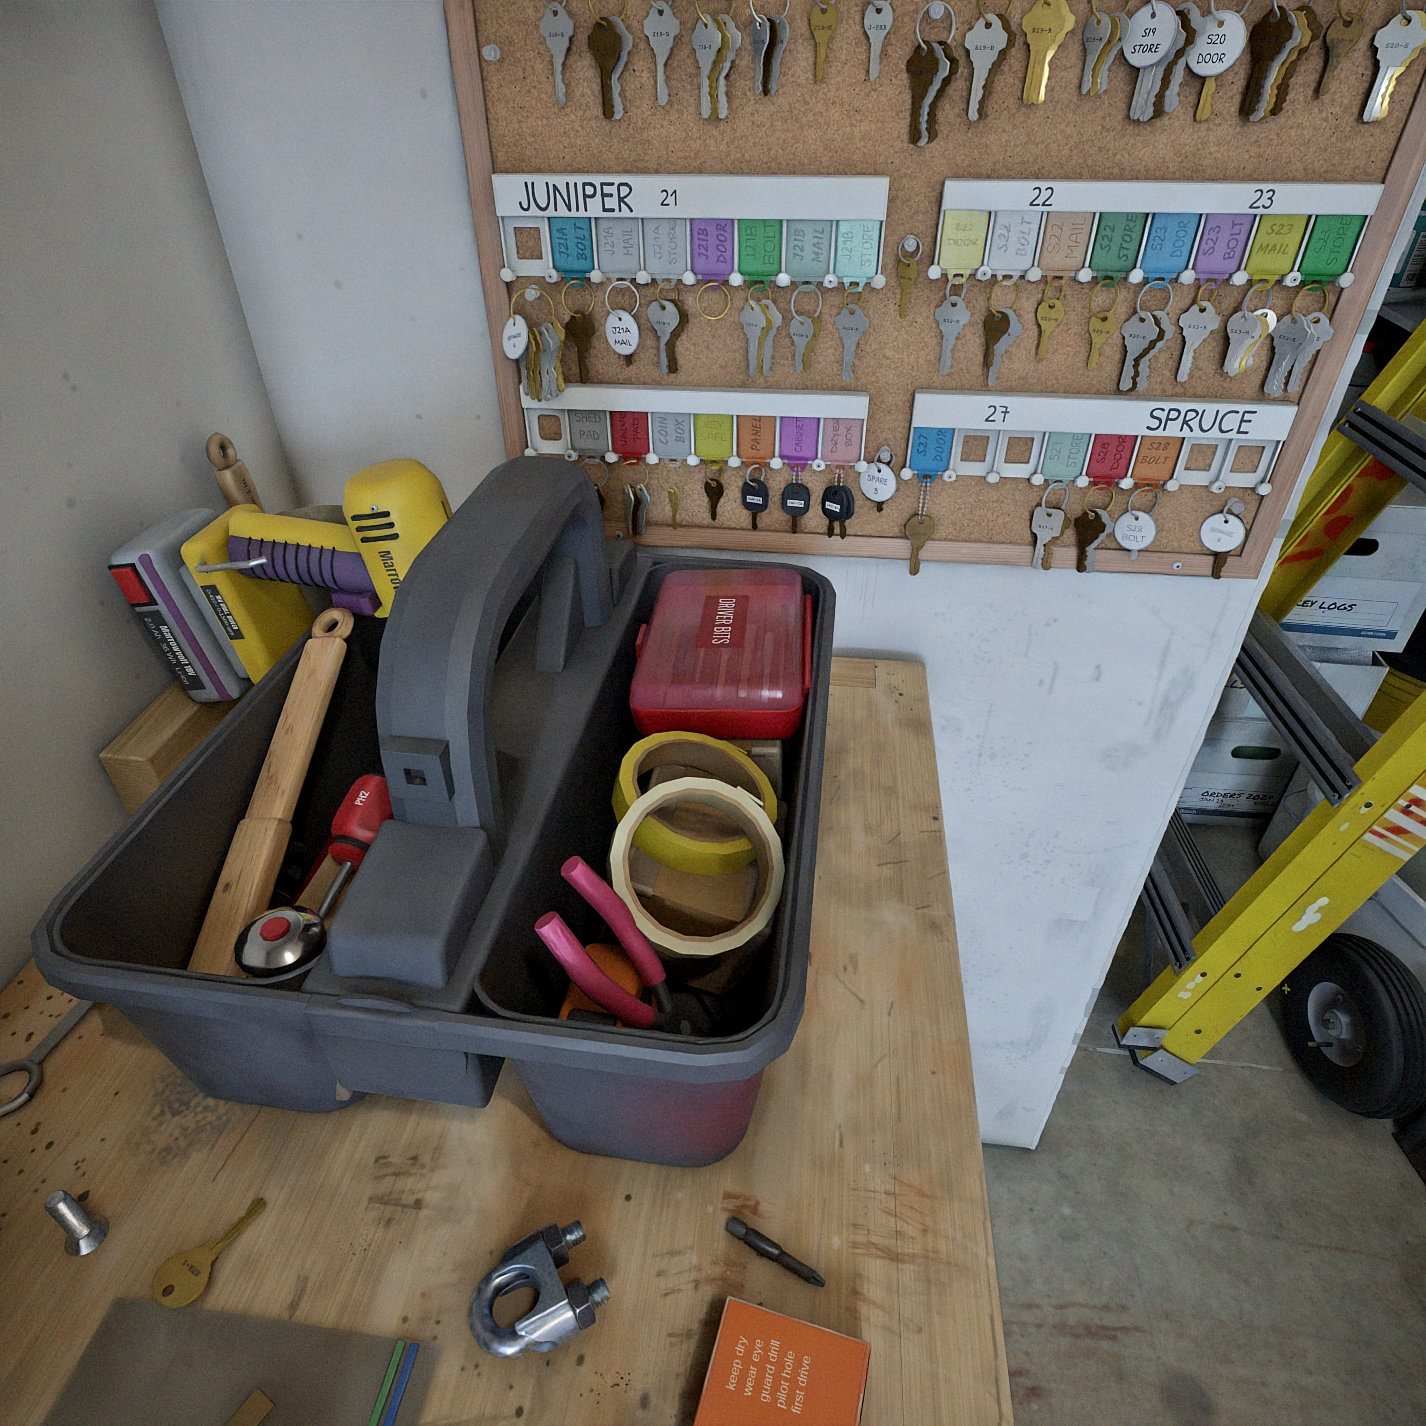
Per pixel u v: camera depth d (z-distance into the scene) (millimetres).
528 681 556
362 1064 399
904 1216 434
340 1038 389
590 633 599
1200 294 614
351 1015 370
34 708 548
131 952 451
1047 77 563
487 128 613
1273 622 1424
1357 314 613
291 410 762
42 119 525
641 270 647
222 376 698
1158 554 733
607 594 600
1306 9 523
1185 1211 1234
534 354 688
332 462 786
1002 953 1056
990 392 675
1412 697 1641
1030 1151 1300
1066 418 671
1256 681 1272
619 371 701
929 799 667
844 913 582
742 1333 368
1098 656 809
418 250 675
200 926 497
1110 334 637
